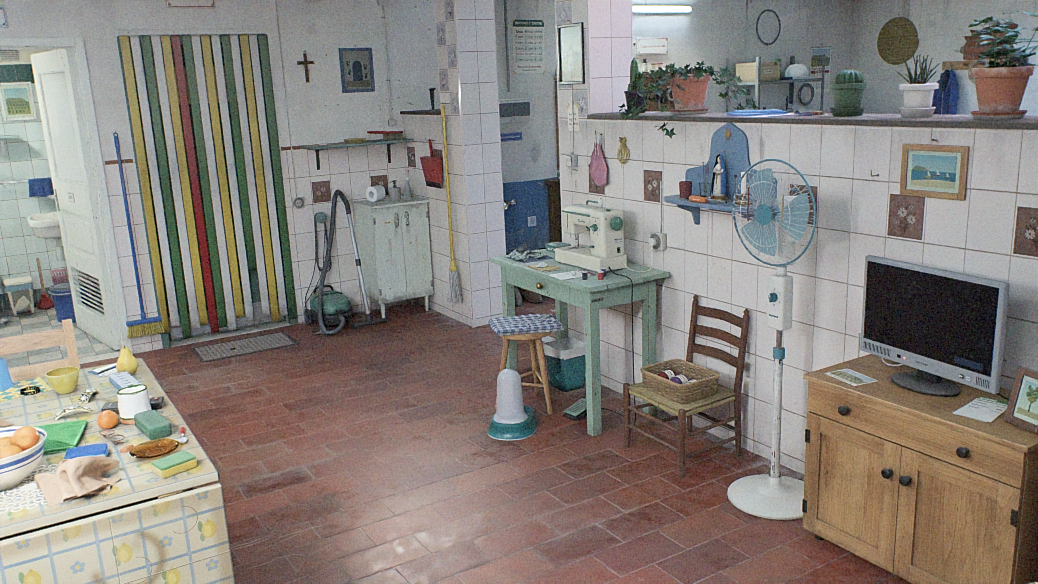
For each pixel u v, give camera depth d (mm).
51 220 6454
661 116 4071
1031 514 2519
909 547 2812
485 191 5989
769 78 8045
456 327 6164
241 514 3579
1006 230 2787
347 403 4779
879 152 3135
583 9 4473
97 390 2853
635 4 7518
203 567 2225
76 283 6438
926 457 2704
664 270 4261
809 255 3482
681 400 3736
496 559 3158
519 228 7316
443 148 6082
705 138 3874
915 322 2875
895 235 3134
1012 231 2772
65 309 6716
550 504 3546
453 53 5733
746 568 3029
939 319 2789
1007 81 2794
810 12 8652
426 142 6301
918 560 2800
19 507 2079
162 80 5641
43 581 2027
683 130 3986
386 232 6291
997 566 2559
